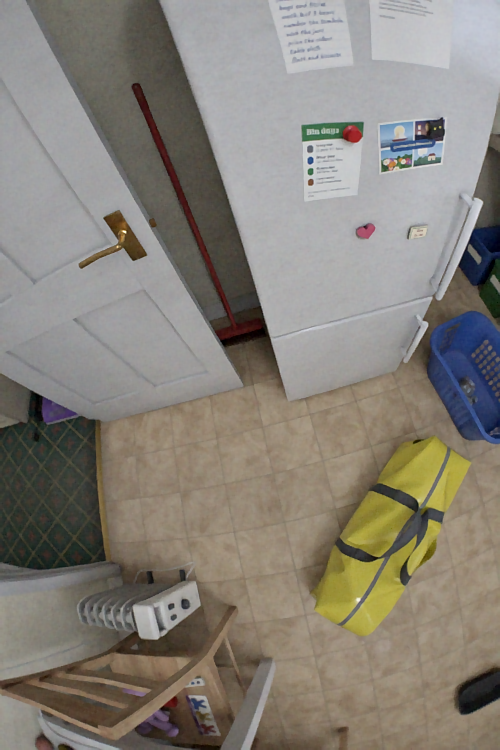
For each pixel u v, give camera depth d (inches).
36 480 59.01
